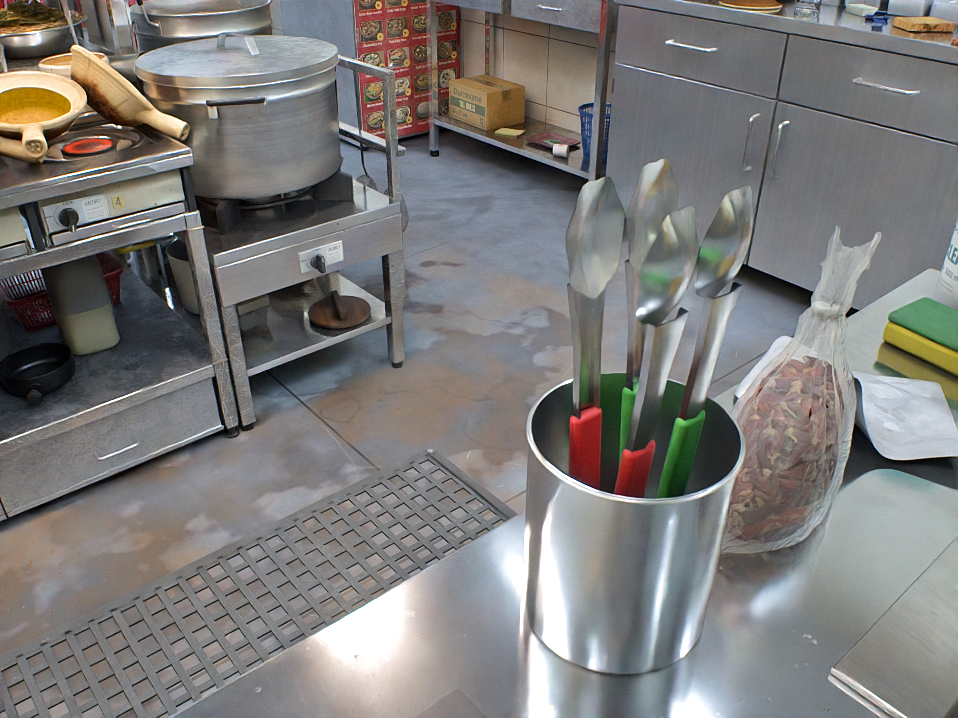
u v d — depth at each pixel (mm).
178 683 1443
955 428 667
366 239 2054
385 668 474
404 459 1979
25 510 1772
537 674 471
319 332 2167
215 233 1908
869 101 2144
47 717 1374
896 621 493
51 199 1556
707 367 419
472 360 2371
